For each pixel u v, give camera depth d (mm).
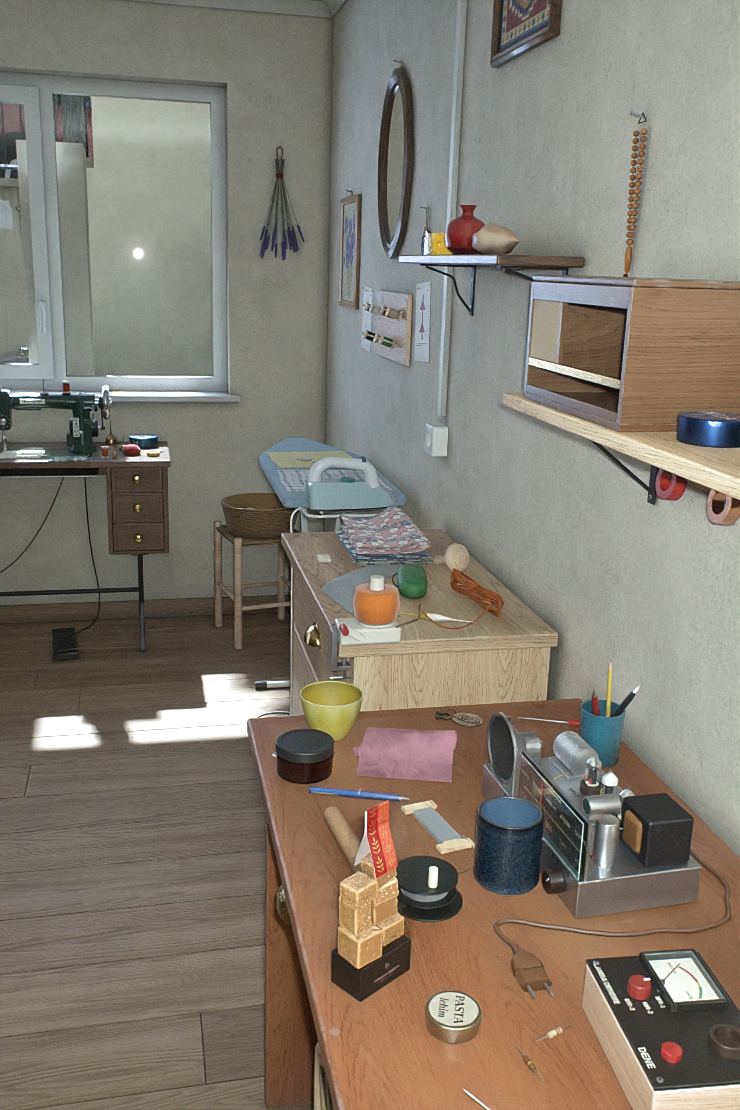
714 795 1429
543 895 1251
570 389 1567
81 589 4218
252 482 4369
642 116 1563
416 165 2844
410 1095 945
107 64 3837
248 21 3898
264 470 3243
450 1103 937
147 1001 2142
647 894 1219
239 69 3935
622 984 1010
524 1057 989
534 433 2044
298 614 2516
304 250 4161
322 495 2713
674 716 1531
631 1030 950
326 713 1597
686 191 1458
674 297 1224
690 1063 913
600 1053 1003
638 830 1223
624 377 1238
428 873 1216
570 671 1902
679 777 1522
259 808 2905
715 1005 979
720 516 1307
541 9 1938
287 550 2470
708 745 1440
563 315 1417
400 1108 930
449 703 1926
